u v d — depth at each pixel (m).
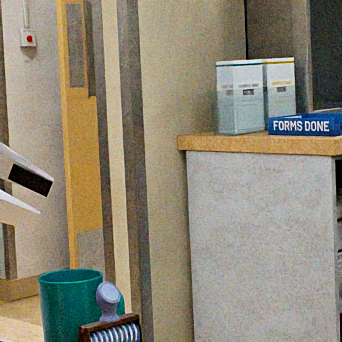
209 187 2.979
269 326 2.865
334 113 2.908
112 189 3.012
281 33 3.147
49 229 5.434
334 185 2.670
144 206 2.964
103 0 2.960
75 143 5.306
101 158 3.031
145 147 2.961
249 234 2.886
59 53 5.256
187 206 3.090
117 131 2.971
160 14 2.984
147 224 2.975
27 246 5.336
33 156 5.344
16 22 5.238
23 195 5.307
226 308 2.978
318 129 2.743
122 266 3.014
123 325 1.148
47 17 5.376
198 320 3.066
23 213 0.711
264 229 2.844
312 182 2.708
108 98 2.986
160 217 3.013
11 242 5.262
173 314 3.064
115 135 2.979
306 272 2.752
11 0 5.212
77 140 5.315
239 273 2.927
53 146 5.433
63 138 5.300
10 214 0.710
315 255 2.724
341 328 3.273
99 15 2.976
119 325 1.151
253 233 2.874
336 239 2.685
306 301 2.761
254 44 3.229
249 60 2.928
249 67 2.929
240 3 3.225
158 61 2.985
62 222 5.493
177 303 3.075
